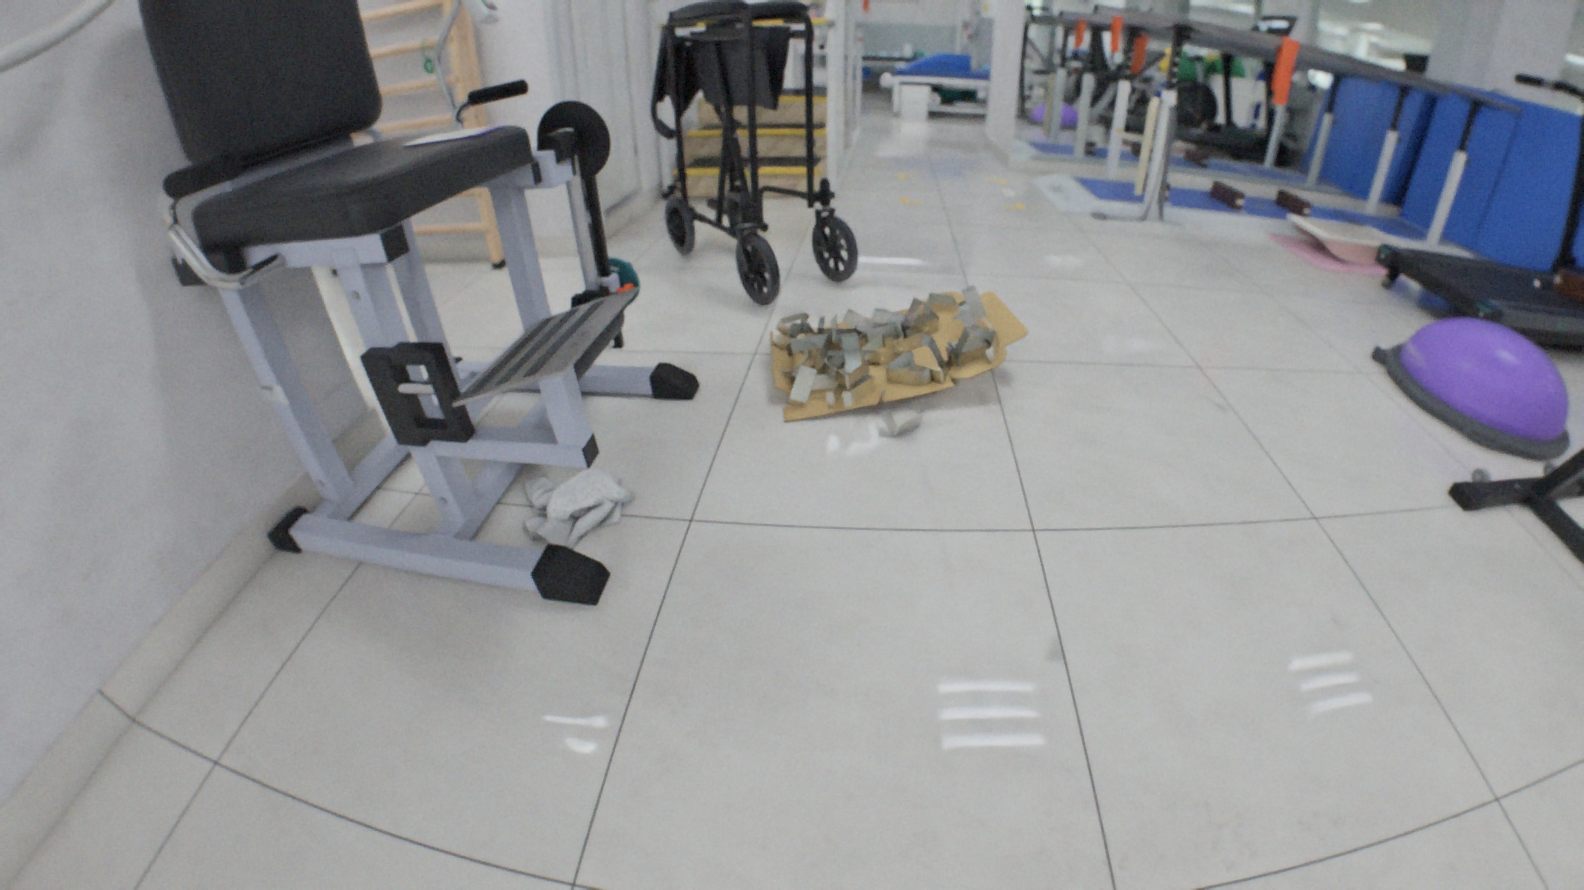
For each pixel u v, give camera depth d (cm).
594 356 106.5
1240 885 49.7
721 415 127.6
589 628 78.7
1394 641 76.5
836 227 182.3
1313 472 115.0
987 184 328.0
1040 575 92.4
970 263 213.9
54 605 38.8
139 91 49.6
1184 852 54.0
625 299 81.7
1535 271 218.1
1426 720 63.7
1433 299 220.1
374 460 97.6
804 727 68.9
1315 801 56.9
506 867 48.4
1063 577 92.0
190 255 49.0
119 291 51.3
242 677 58.6
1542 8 252.1
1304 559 93.5
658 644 77.8
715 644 78.8
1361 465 116.9
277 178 67.1
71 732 36.7
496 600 80.5
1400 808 53.7
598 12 199.3
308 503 89.3
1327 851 51.2
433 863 46.5
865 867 54.0
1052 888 51.8
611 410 127.1
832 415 129.4
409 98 177.8
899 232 242.5
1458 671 69.7
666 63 185.6
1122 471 115.5
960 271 206.5
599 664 73.7
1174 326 176.0
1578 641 69.4
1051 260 221.4
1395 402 141.2
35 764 30.9
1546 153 257.9
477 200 200.4
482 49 171.6
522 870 48.5
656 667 74.5
